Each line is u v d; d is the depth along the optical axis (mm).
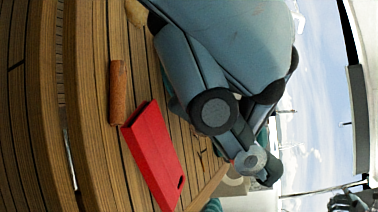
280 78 102
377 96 1893
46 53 225
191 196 483
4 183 263
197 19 87
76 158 236
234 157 119
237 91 107
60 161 225
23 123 230
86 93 245
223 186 1128
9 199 261
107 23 296
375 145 2012
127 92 325
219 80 101
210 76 99
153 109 350
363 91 2134
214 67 98
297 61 115
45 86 221
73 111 236
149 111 338
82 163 233
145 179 327
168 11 88
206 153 625
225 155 125
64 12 243
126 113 315
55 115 230
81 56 243
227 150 119
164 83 440
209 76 99
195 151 548
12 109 240
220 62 97
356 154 2158
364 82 2127
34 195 229
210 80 100
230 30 89
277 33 102
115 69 279
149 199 330
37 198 227
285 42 105
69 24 239
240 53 93
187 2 84
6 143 250
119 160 283
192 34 92
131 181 298
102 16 286
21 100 231
